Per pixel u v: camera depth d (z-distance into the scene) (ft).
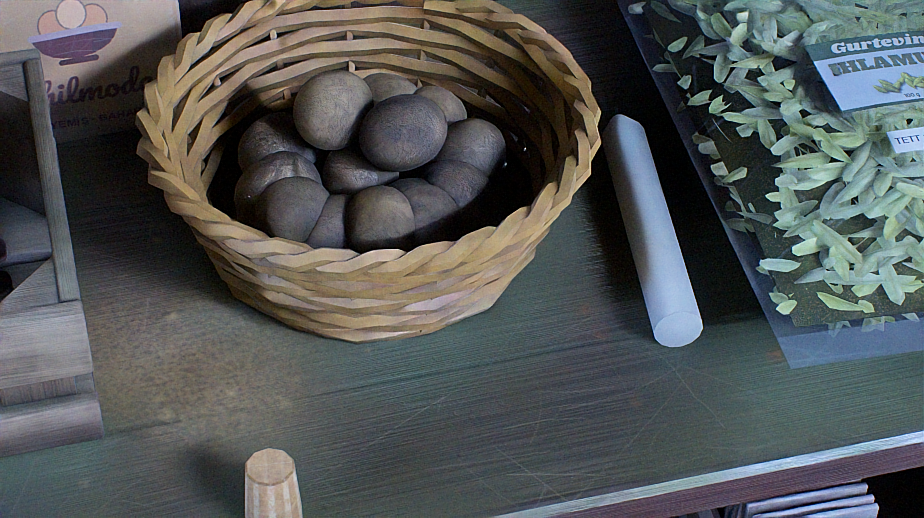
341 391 2.463
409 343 2.532
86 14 2.697
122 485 2.336
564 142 2.540
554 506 2.326
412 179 2.520
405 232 2.450
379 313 2.441
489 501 2.328
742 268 2.657
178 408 2.435
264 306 2.507
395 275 2.309
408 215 2.459
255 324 2.554
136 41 2.747
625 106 2.932
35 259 2.629
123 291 2.598
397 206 2.455
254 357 2.507
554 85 2.617
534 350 2.526
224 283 2.613
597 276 2.639
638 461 2.382
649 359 2.518
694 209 2.751
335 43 2.761
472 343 2.534
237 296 2.554
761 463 2.384
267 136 2.580
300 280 2.374
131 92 2.807
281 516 2.254
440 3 2.728
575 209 2.746
